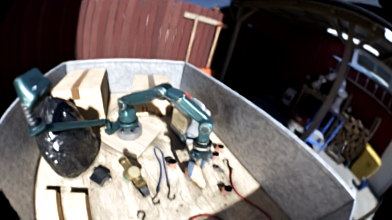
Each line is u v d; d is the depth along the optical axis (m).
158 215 0.318
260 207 0.386
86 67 0.767
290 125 2.188
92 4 0.980
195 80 1.002
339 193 0.163
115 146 0.540
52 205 0.133
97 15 1.133
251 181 0.521
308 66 2.303
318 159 0.283
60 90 0.426
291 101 2.590
